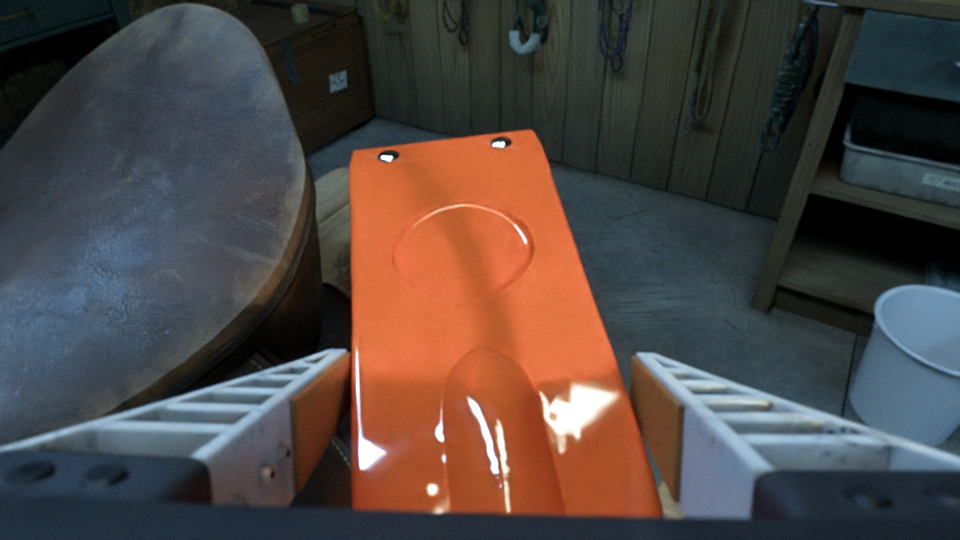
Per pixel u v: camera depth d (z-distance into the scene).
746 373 1.500
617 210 2.100
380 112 2.745
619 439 0.114
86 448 0.081
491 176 0.170
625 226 2.021
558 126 2.280
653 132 2.086
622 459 0.112
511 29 2.169
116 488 0.063
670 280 1.793
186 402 0.095
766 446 0.076
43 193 0.329
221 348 0.274
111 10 1.764
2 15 1.536
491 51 2.263
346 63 2.477
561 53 2.114
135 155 0.326
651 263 1.860
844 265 1.634
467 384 0.119
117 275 0.285
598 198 2.165
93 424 0.082
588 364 0.125
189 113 0.325
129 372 0.260
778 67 1.763
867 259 1.651
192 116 0.324
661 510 0.107
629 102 2.076
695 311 1.684
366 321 0.135
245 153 0.308
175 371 0.264
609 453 0.113
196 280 0.284
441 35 2.344
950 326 1.345
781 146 1.878
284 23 2.287
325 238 0.462
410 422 0.118
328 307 0.357
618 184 2.237
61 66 2.123
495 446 0.109
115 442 0.082
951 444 1.314
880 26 1.170
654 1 1.857
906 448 0.074
